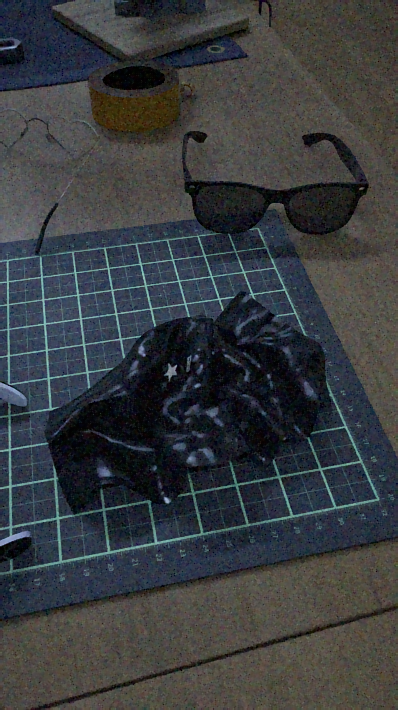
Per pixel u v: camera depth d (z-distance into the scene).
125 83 0.651
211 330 0.374
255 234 0.510
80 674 0.293
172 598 0.317
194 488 0.356
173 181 0.565
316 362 0.390
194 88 0.667
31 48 0.748
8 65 0.718
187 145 0.606
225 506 0.348
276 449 0.354
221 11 0.791
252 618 0.311
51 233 0.514
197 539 0.335
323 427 0.384
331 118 0.643
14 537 0.320
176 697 0.287
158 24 0.762
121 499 0.351
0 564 0.326
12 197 0.548
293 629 0.307
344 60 2.155
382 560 0.331
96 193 0.552
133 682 0.293
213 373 0.392
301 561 0.330
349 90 2.009
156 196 0.550
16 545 0.320
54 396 0.399
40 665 0.296
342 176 0.572
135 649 0.301
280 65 0.724
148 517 0.344
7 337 0.433
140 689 0.289
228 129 0.627
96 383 0.373
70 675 0.293
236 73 0.710
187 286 0.468
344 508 0.348
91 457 0.347
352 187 0.490
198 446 0.337
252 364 0.394
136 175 0.571
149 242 0.503
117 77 0.641
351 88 2.018
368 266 0.489
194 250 0.496
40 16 0.812
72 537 0.336
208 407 0.360
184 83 0.658
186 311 0.451
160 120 0.622
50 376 0.410
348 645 0.303
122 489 0.355
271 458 0.357
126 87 0.655
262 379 0.391
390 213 0.535
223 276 0.476
